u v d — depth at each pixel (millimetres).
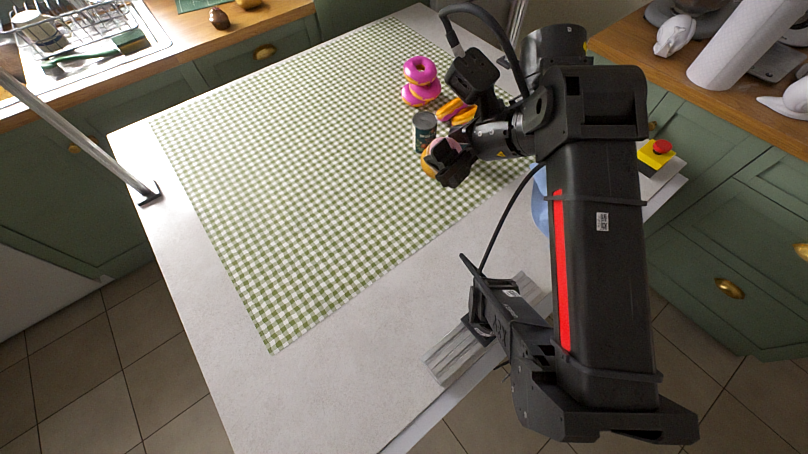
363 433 567
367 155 908
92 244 1353
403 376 613
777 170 888
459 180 392
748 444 1218
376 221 794
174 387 1361
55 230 1225
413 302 687
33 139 1005
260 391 605
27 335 1487
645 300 214
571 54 293
